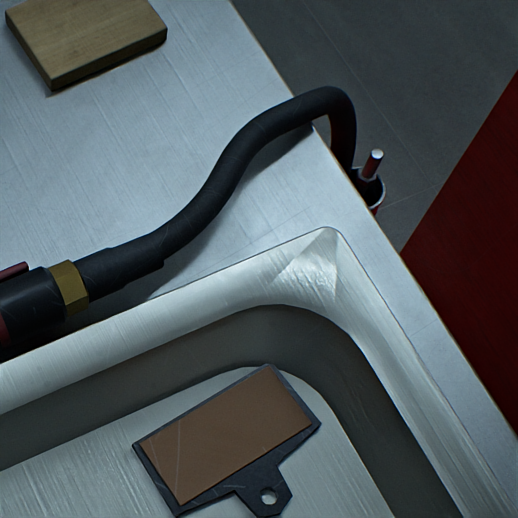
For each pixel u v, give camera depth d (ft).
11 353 1.296
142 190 1.386
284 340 1.244
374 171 2.312
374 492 1.205
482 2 5.247
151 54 1.474
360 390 1.208
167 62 1.468
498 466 1.235
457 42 5.148
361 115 4.978
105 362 1.187
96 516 1.202
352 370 1.214
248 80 1.455
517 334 3.709
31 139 1.419
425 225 4.007
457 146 4.908
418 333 1.303
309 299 1.215
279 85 1.452
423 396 1.165
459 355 1.291
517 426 3.964
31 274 1.248
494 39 5.155
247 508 1.204
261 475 1.208
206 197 1.295
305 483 1.215
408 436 1.163
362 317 1.204
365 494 1.207
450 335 1.303
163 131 1.422
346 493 1.210
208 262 1.344
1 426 1.184
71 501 1.209
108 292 1.274
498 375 3.946
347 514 1.201
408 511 1.173
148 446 1.218
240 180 1.391
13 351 1.297
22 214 1.373
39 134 1.422
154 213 1.372
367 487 1.209
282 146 1.412
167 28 1.458
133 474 1.221
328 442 1.234
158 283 1.332
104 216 1.371
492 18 5.207
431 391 1.168
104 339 1.195
